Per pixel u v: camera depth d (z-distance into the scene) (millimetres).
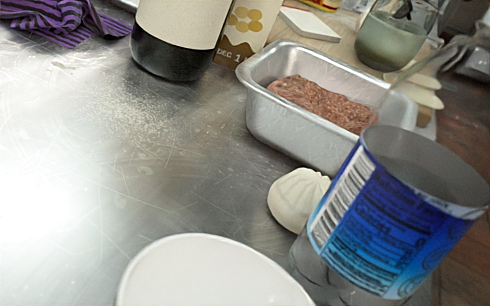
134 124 436
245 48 580
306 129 419
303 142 428
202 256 260
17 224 302
